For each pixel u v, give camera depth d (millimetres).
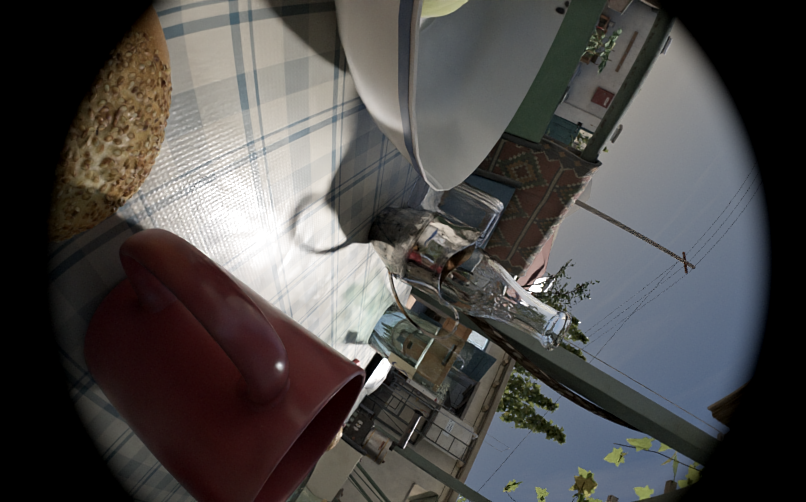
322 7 132
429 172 186
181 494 239
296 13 123
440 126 237
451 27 222
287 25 123
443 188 185
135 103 65
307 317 296
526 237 1006
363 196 269
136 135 69
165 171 112
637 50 5031
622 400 1195
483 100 258
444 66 233
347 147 212
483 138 251
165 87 73
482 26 241
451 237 292
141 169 78
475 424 7048
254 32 112
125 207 104
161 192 115
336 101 178
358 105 198
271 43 122
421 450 6496
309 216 215
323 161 197
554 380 1271
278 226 191
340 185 229
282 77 137
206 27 96
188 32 91
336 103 179
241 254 175
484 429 6719
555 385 1261
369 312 486
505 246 1070
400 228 296
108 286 111
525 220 978
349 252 304
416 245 287
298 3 121
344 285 337
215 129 122
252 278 194
